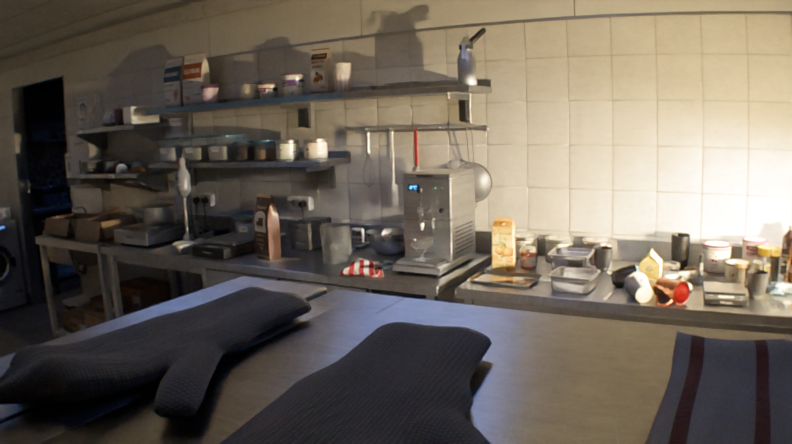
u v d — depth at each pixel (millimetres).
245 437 262
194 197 3993
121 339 394
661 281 2119
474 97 3001
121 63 4239
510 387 349
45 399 316
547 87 2818
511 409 322
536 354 397
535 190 2930
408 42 3121
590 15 2658
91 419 313
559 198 2878
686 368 337
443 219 2671
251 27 3597
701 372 329
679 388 312
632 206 2716
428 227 2712
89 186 4651
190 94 3688
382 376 332
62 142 6261
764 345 342
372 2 3181
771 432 256
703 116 2496
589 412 311
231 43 3691
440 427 271
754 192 2437
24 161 5306
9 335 4577
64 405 328
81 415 317
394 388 315
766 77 2331
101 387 319
